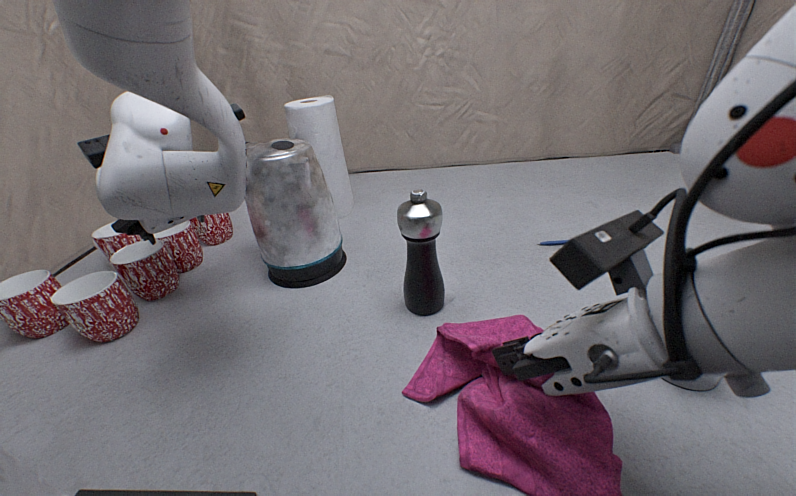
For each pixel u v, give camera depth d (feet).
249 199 1.806
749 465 1.050
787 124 0.442
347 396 1.381
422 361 1.480
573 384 0.875
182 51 0.883
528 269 1.994
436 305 1.715
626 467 1.075
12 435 1.365
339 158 2.614
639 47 3.012
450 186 3.184
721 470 1.045
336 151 2.563
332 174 2.601
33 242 2.330
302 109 2.316
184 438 1.289
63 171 2.542
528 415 1.072
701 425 1.163
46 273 1.895
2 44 2.189
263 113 3.477
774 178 0.462
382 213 2.817
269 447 1.231
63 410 1.445
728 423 1.161
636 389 1.296
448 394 1.348
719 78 3.010
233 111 1.142
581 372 0.850
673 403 1.237
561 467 0.980
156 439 1.296
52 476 1.211
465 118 3.414
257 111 3.482
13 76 2.245
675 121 3.357
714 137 0.510
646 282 0.813
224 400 1.416
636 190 2.761
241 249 2.507
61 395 1.513
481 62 3.120
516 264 2.046
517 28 2.988
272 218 1.796
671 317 0.678
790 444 1.090
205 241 2.560
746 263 0.635
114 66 0.813
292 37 3.082
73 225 2.609
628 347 0.763
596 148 3.485
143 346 1.732
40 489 0.618
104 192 1.089
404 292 1.744
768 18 2.615
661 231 0.934
